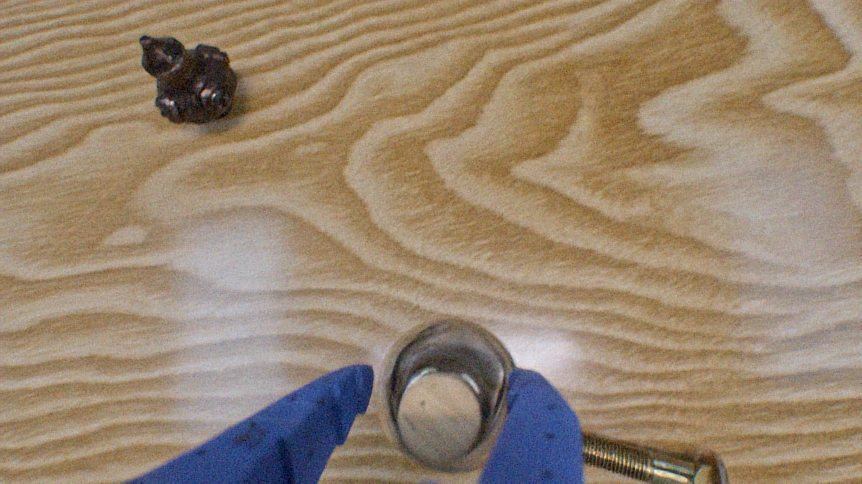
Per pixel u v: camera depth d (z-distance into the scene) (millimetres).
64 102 230
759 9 197
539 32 207
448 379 82
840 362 164
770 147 184
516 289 183
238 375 189
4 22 246
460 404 81
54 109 229
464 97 204
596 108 196
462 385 82
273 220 202
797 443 160
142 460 186
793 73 189
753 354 168
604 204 187
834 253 172
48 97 231
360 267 193
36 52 239
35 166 223
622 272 180
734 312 172
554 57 203
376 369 183
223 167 211
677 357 171
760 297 172
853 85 185
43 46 239
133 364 195
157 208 210
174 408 189
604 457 155
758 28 195
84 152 222
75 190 218
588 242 184
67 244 212
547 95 200
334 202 201
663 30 200
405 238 193
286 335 190
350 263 194
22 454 193
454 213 193
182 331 196
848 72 187
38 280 210
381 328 186
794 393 164
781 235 176
